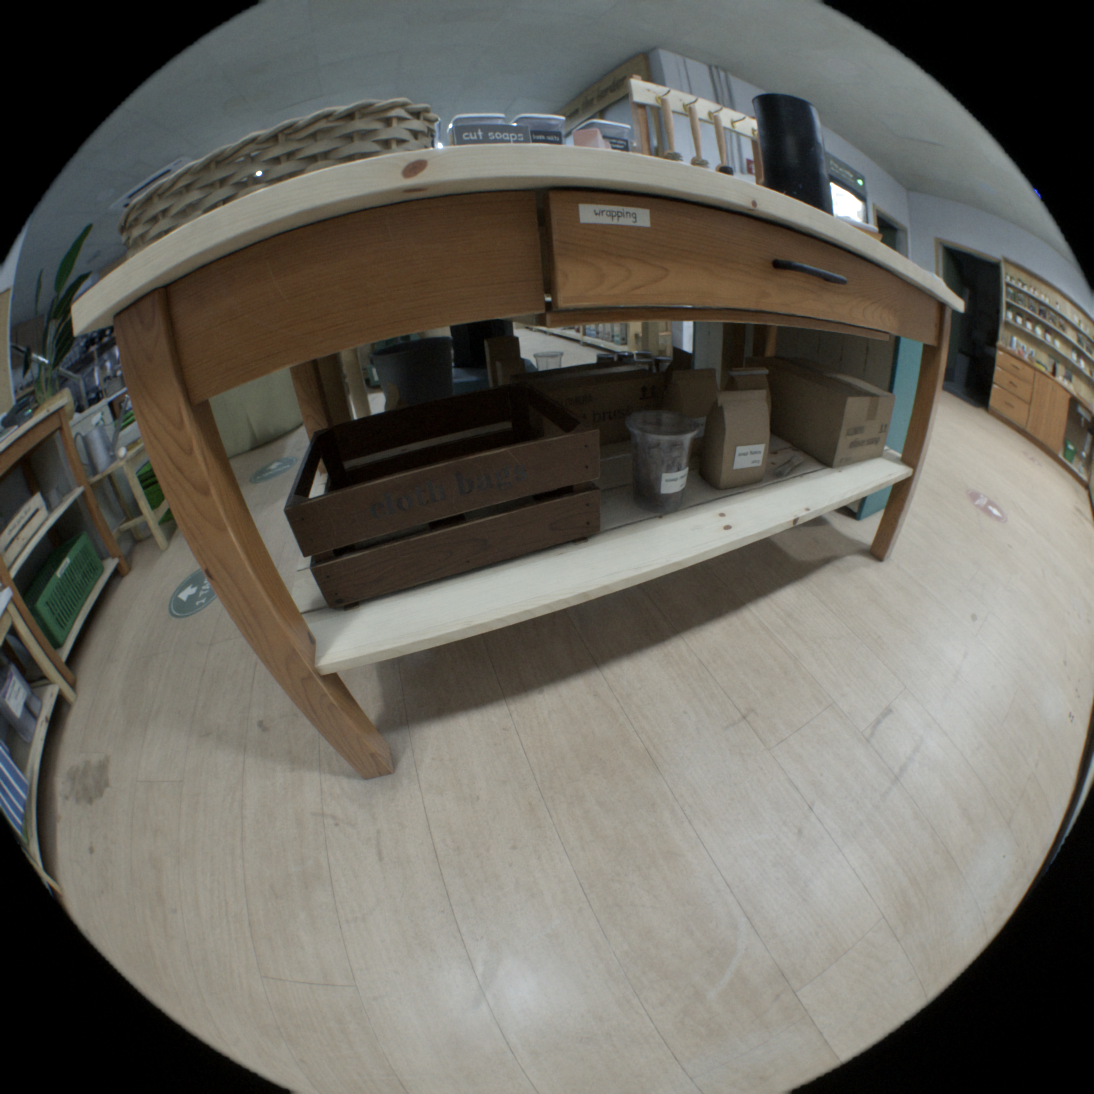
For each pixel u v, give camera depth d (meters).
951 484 1.242
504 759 0.634
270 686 0.759
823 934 0.279
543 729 0.678
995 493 1.156
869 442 0.752
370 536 0.479
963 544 0.911
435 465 0.465
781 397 0.844
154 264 0.149
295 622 0.426
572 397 0.799
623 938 0.366
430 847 0.502
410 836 0.516
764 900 0.367
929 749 0.464
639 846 0.487
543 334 4.397
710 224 0.301
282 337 0.264
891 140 1.278
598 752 0.632
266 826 0.492
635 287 0.322
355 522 0.462
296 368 0.763
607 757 0.622
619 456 0.844
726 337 1.249
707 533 0.602
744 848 0.449
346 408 0.958
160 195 0.125
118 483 1.284
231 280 0.218
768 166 0.322
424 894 0.434
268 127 1.564
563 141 2.997
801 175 0.295
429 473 0.466
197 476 0.276
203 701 0.705
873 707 0.586
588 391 0.804
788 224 0.310
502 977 0.323
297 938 0.328
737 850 0.449
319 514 0.439
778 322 0.409
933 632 0.681
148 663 0.782
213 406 1.894
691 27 0.842
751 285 0.351
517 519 0.544
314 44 0.677
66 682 0.613
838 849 0.393
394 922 0.389
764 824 0.473
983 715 0.452
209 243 0.166
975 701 0.489
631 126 2.070
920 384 0.650
